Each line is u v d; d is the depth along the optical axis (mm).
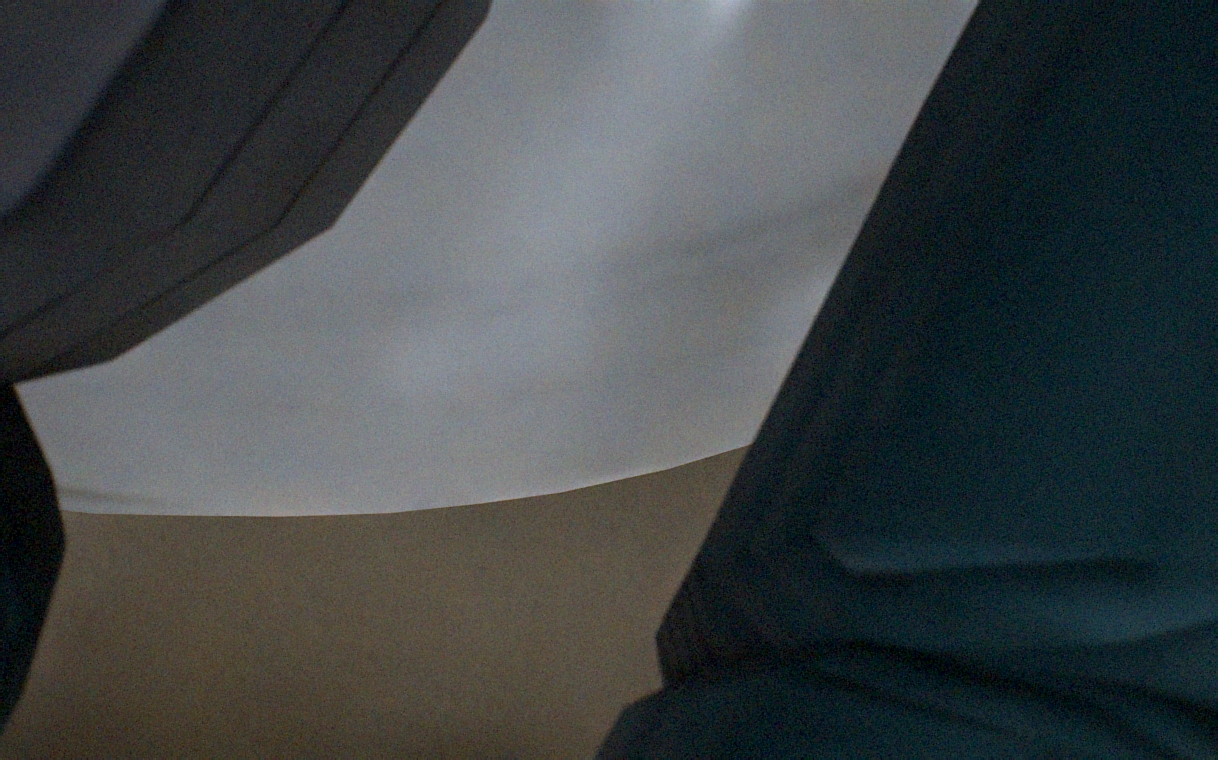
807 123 138
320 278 135
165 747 278
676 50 134
